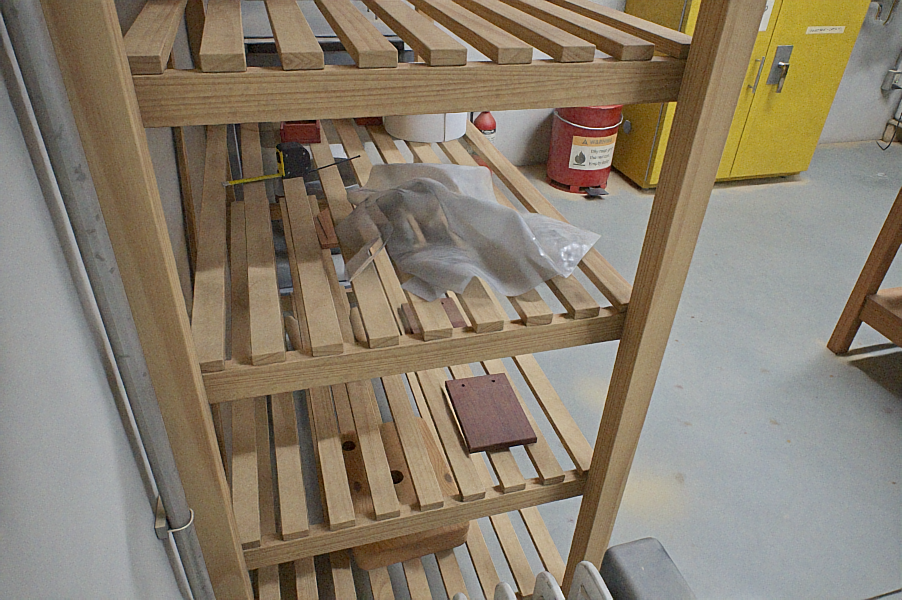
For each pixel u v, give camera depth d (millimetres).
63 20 388
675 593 591
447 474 1145
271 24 581
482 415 933
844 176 3233
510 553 1072
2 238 301
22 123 345
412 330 1105
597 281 761
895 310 1763
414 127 1118
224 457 931
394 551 1020
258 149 1072
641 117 2857
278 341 630
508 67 524
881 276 1798
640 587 595
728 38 524
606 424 799
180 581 591
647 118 2814
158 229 477
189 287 891
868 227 2731
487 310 691
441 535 1042
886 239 1740
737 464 1554
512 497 852
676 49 566
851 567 1325
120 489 439
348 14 614
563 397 1734
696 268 2368
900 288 1890
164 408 566
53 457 329
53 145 344
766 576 1299
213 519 660
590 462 881
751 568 1313
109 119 425
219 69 464
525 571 1045
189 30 1319
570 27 630
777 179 3160
